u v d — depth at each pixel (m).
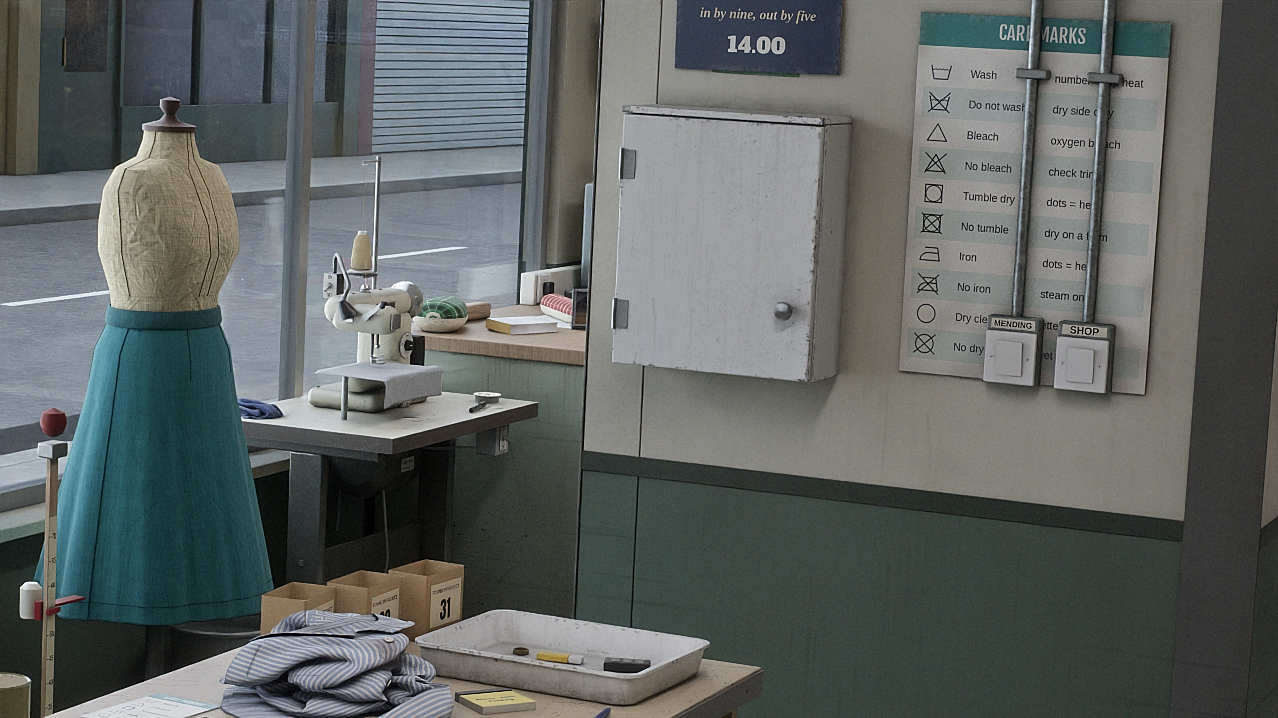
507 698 3.532
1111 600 4.607
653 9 4.833
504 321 7.700
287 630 3.552
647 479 4.922
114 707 3.428
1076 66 4.538
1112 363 4.554
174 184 5.777
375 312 6.934
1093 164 4.528
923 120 4.650
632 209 4.723
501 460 7.519
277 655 3.444
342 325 6.992
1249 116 4.439
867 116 4.697
